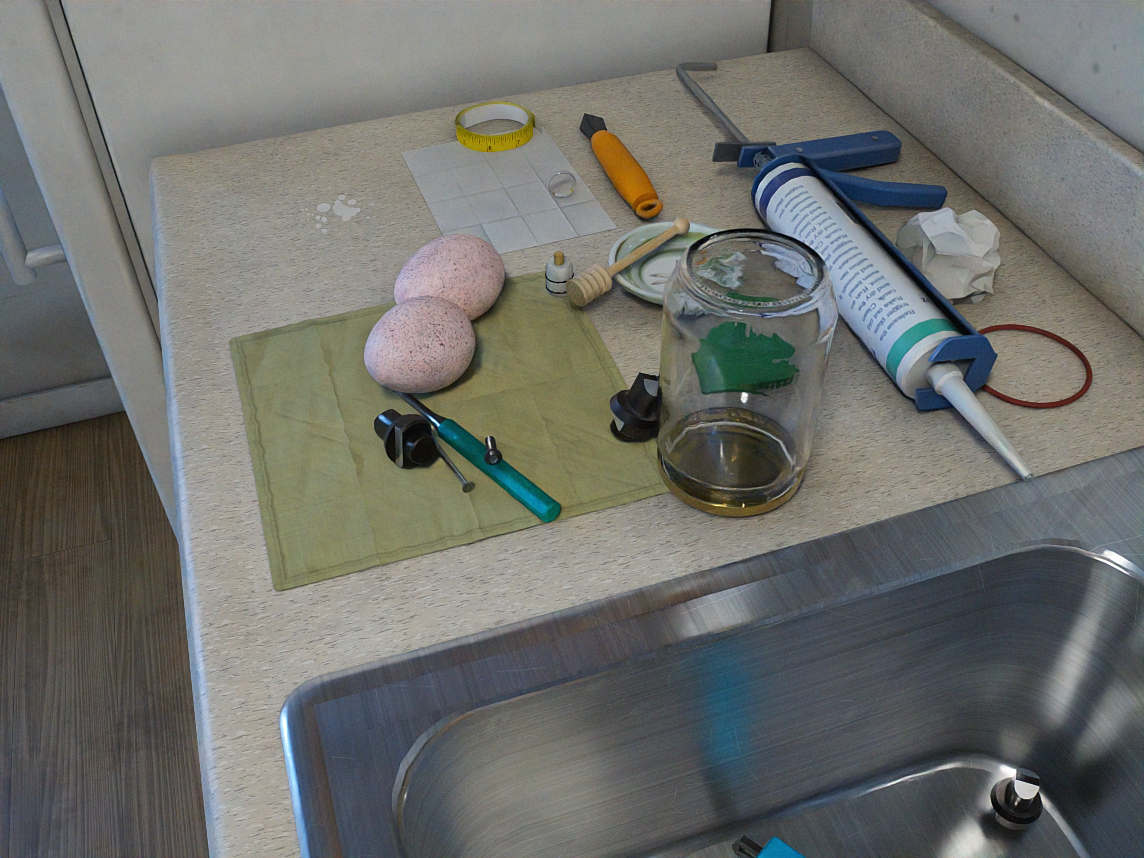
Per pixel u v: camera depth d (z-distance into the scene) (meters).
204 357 0.739
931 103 0.897
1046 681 0.659
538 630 0.565
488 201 0.874
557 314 0.764
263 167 0.925
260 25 0.925
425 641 0.566
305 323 0.762
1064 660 0.643
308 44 0.949
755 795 0.671
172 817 1.477
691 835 0.676
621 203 0.868
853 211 0.782
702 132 0.950
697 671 0.573
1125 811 0.628
